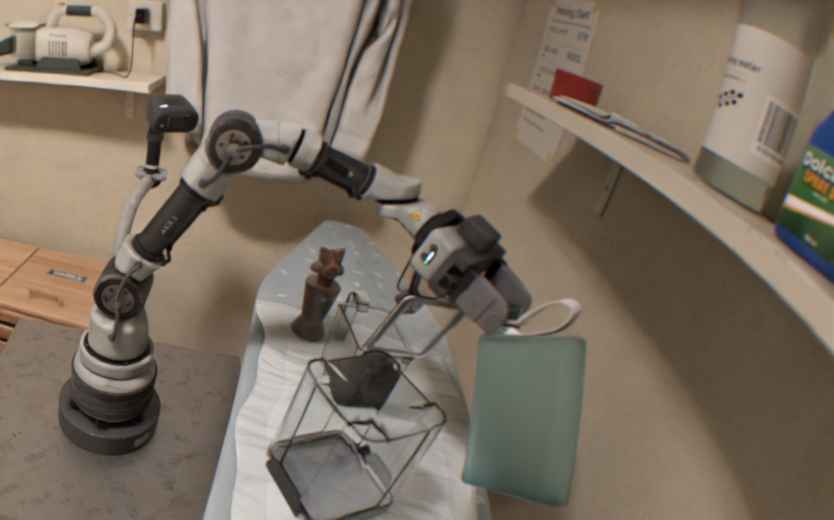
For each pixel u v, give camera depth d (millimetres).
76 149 1452
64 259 1527
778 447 153
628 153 277
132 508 739
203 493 754
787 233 124
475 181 948
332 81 882
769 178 153
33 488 773
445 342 766
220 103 1015
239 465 582
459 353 891
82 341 795
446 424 612
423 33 867
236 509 533
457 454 567
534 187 675
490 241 392
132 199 881
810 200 100
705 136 205
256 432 624
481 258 404
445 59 871
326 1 821
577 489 429
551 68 612
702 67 253
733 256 231
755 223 152
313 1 841
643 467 324
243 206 1314
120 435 798
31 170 1562
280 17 877
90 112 1367
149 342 787
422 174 1034
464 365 855
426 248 437
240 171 537
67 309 1314
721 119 182
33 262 1514
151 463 806
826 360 112
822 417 110
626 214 417
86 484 777
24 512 738
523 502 538
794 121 119
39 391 948
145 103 1282
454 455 566
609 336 431
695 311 284
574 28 525
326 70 880
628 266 407
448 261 416
